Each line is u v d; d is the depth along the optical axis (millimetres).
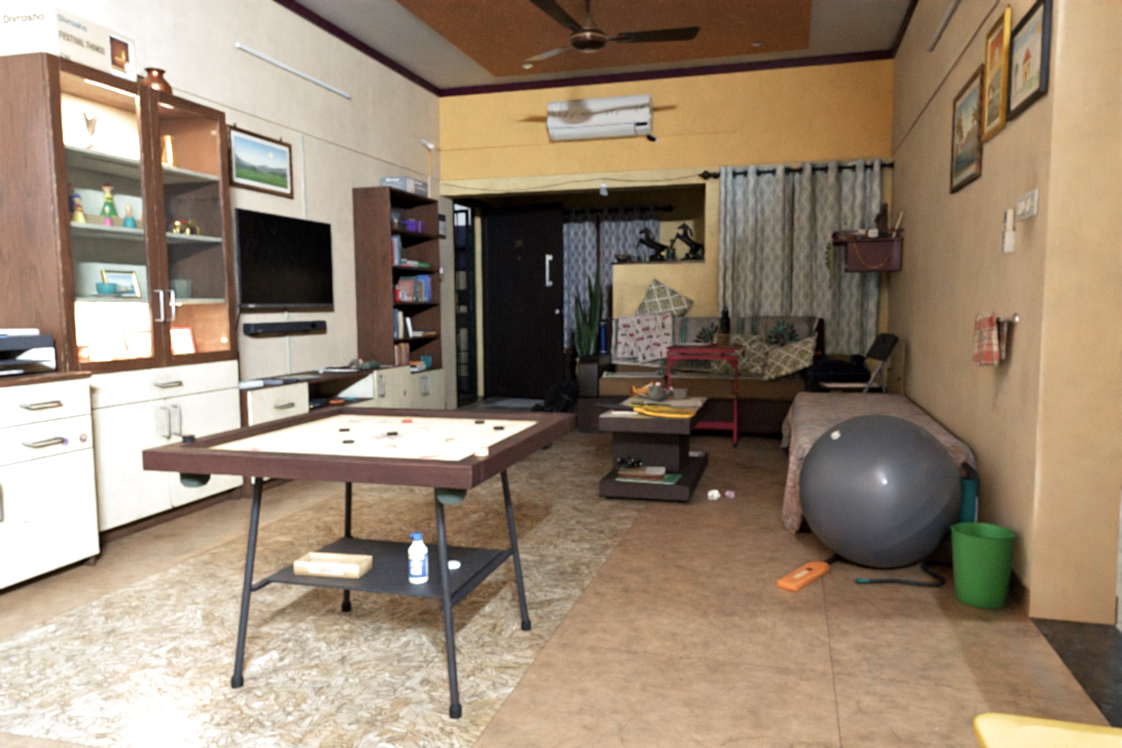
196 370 3824
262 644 2387
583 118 6717
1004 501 2861
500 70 6637
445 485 1739
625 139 6853
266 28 4900
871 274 6301
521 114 7079
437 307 6685
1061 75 2395
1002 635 2414
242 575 2999
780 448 5504
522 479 4592
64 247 3127
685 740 1845
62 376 2946
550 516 3788
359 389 5402
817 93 6410
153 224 3555
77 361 3192
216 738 1874
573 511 3876
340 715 1970
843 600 2700
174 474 3700
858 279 6332
